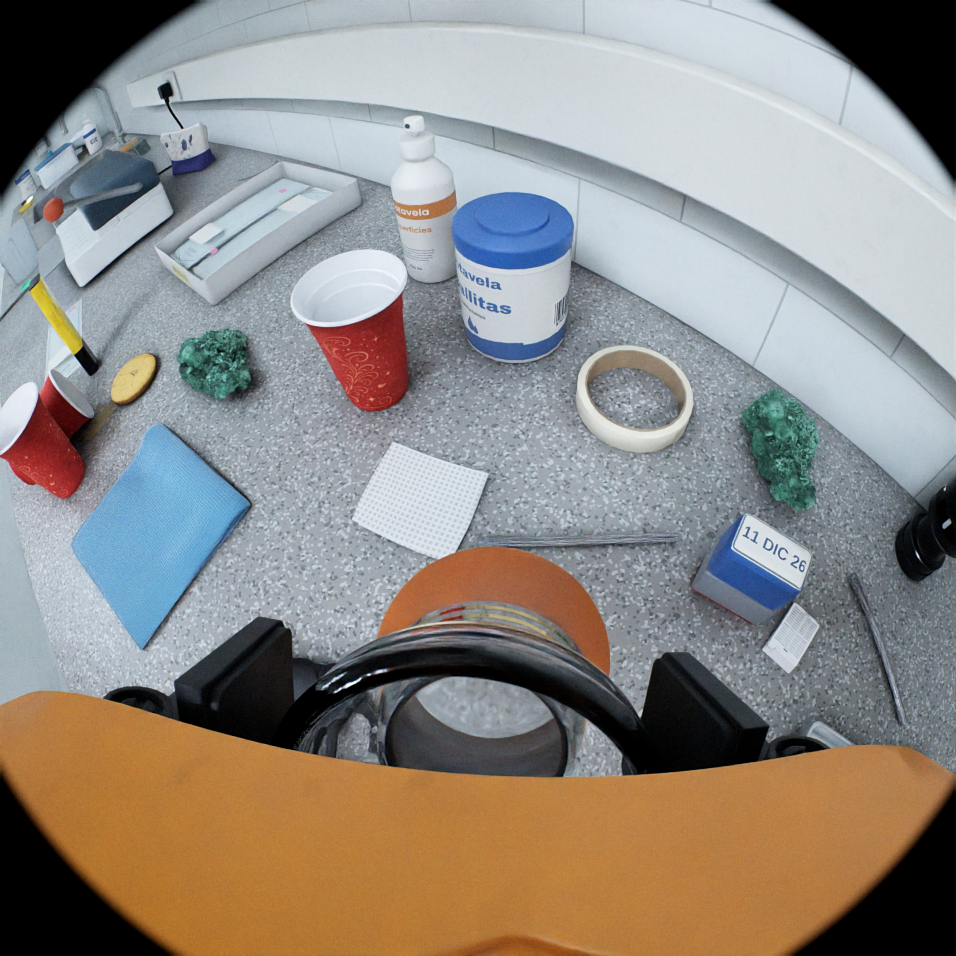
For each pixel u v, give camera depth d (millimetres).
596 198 397
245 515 363
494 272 333
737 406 386
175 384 438
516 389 403
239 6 410
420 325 445
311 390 417
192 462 374
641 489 355
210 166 737
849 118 178
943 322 193
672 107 240
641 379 403
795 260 298
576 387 401
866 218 197
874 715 254
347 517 358
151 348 472
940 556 268
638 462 366
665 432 354
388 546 346
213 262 498
